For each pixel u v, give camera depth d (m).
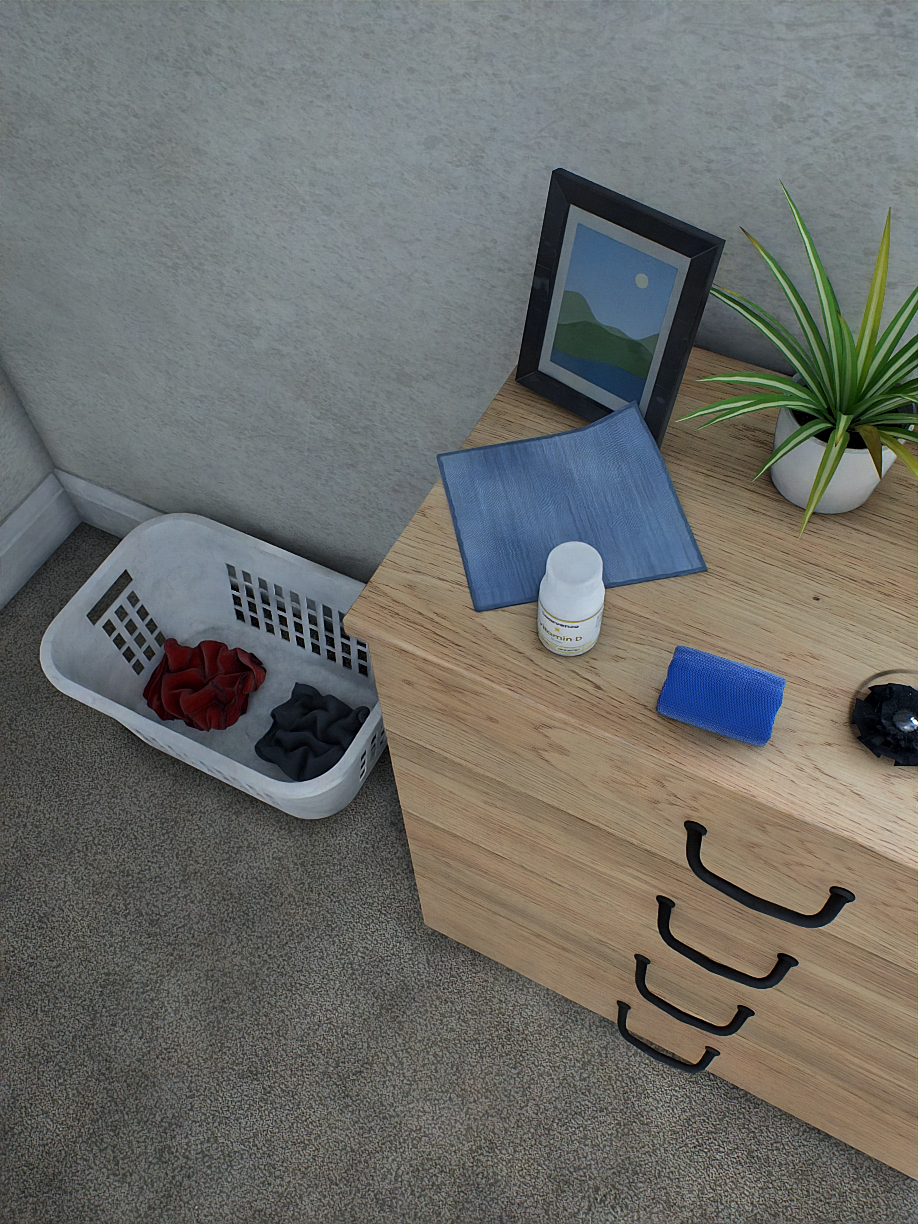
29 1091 1.573
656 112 0.913
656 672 0.851
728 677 0.784
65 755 1.883
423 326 1.261
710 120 0.896
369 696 1.927
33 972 1.670
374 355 1.346
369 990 1.638
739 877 0.938
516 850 1.162
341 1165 1.505
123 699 1.891
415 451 1.466
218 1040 1.604
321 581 1.769
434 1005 1.623
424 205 1.115
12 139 1.358
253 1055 1.590
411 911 1.705
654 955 1.215
